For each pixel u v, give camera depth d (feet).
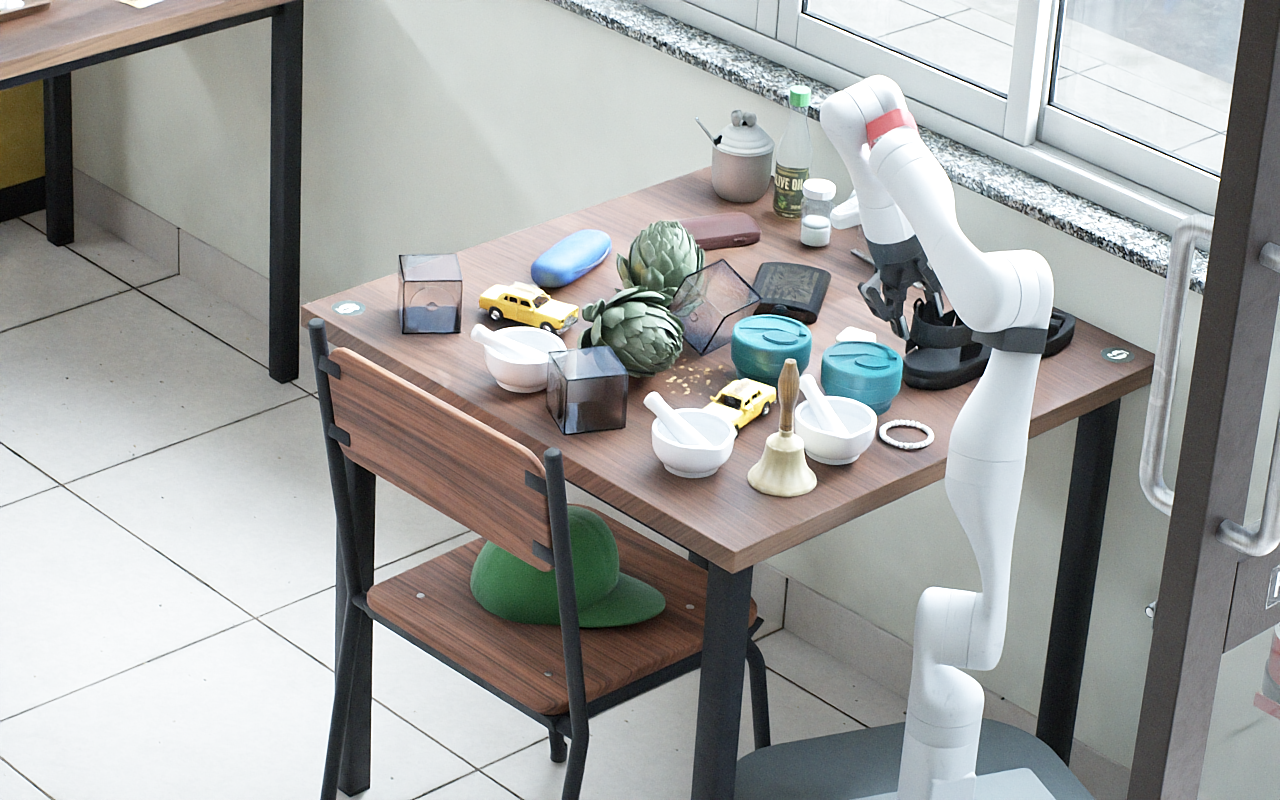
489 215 17.590
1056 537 15.174
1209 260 10.180
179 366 18.891
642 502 12.825
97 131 20.231
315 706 15.870
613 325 13.501
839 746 14.048
